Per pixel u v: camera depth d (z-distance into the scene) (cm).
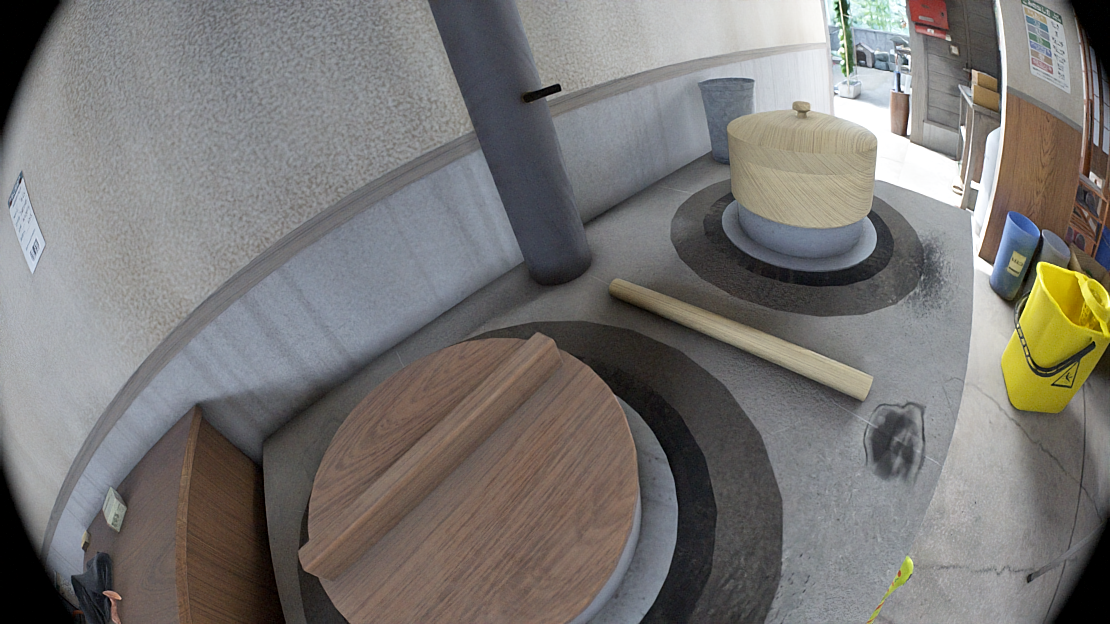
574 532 21.0
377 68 40.5
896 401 27.0
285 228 41.4
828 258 45.9
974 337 78.4
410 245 54.5
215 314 37.4
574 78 59.5
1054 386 33.8
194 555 19.2
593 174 70.7
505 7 35.6
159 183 25.9
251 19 25.7
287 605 23.9
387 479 23.6
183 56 21.1
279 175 38.2
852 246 45.8
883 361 31.1
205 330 36.9
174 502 21.6
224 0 21.1
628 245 63.1
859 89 350.8
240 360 42.0
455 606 17.9
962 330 28.1
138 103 18.7
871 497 21.6
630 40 62.6
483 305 60.6
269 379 46.0
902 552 16.2
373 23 36.9
